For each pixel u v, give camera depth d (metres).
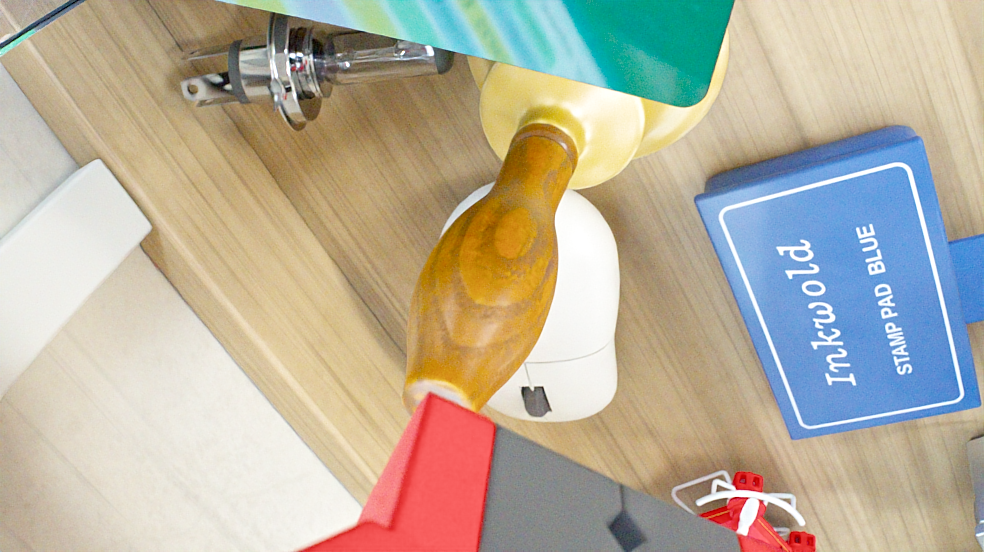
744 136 0.272
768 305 0.287
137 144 0.275
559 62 0.095
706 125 0.273
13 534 0.222
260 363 0.306
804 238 0.268
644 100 0.221
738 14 0.248
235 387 0.311
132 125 0.275
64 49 0.257
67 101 0.255
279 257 0.320
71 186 0.251
